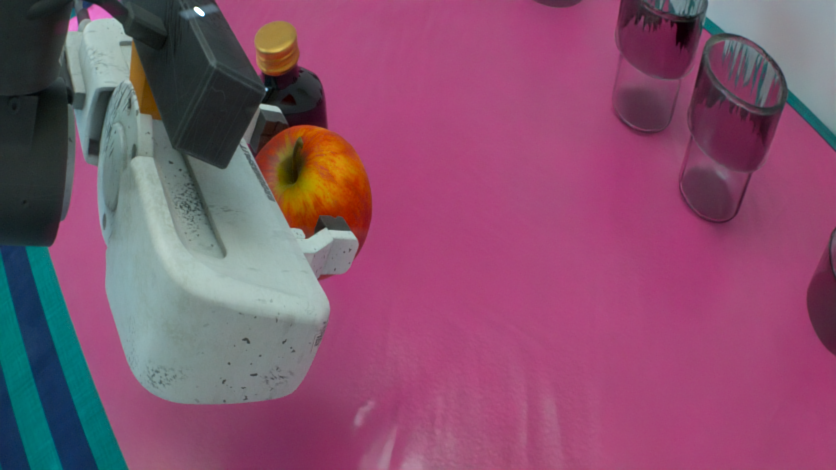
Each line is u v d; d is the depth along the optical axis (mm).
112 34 326
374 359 495
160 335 233
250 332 243
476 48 690
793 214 574
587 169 599
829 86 624
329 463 451
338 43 694
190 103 223
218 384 250
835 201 585
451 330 509
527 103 645
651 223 566
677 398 475
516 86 658
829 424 455
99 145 310
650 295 526
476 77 665
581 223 565
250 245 267
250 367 252
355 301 522
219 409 470
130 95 274
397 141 615
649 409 471
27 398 466
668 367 490
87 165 602
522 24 715
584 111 641
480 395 479
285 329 251
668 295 526
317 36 701
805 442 448
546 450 456
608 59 686
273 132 375
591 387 482
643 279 534
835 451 441
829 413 460
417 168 598
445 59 680
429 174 594
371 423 467
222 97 228
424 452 456
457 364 493
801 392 473
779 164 610
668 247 552
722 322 511
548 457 453
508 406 475
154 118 274
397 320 513
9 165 224
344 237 325
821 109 645
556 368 491
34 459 439
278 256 272
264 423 466
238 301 235
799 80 659
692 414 468
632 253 548
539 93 653
